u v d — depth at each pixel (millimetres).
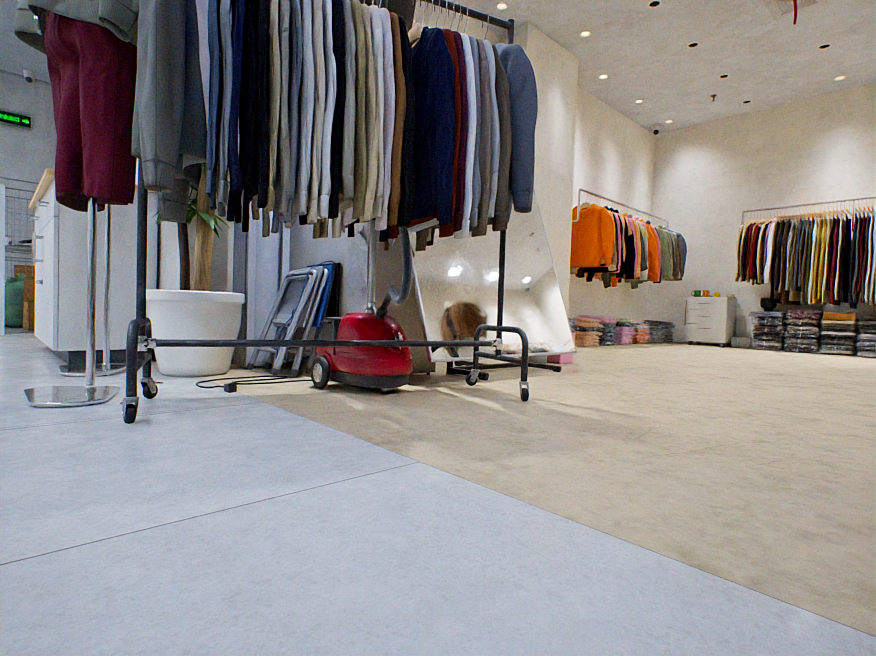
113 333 2409
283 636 465
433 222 1740
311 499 798
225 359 2148
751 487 929
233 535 665
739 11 4024
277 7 1286
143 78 1142
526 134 1578
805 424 1525
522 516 760
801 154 5579
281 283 2463
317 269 2217
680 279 6121
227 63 1231
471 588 557
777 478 988
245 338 2353
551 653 455
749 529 741
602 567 614
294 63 1320
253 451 1049
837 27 4195
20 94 5893
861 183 5195
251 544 642
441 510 772
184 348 2017
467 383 2082
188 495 798
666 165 6688
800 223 5212
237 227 2422
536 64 4381
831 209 5379
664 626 500
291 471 930
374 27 1420
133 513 723
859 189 5207
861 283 4801
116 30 1445
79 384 1795
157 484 841
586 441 1227
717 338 5840
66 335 2282
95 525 681
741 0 3885
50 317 2332
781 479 982
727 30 4293
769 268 5361
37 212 2958
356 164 1395
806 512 815
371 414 1455
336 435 1203
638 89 5460
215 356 2093
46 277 2496
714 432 1374
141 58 1146
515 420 1441
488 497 833
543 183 4536
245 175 1250
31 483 826
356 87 1390
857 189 5219
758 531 735
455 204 1518
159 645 448
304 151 1311
